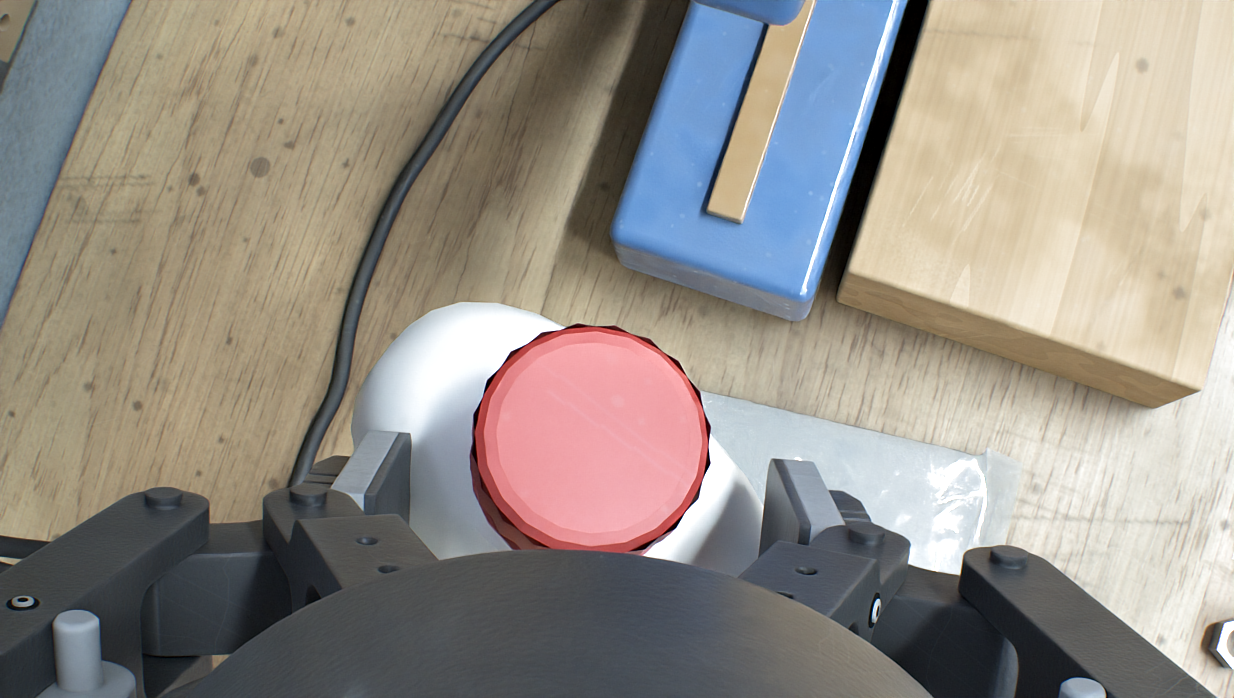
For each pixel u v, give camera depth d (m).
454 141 0.574
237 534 0.178
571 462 0.197
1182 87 0.496
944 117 0.501
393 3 0.584
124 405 0.569
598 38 0.575
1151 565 0.531
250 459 0.562
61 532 0.564
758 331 0.555
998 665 0.173
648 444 0.199
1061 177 0.495
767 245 0.502
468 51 0.579
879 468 0.544
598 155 0.569
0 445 0.571
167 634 0.170
